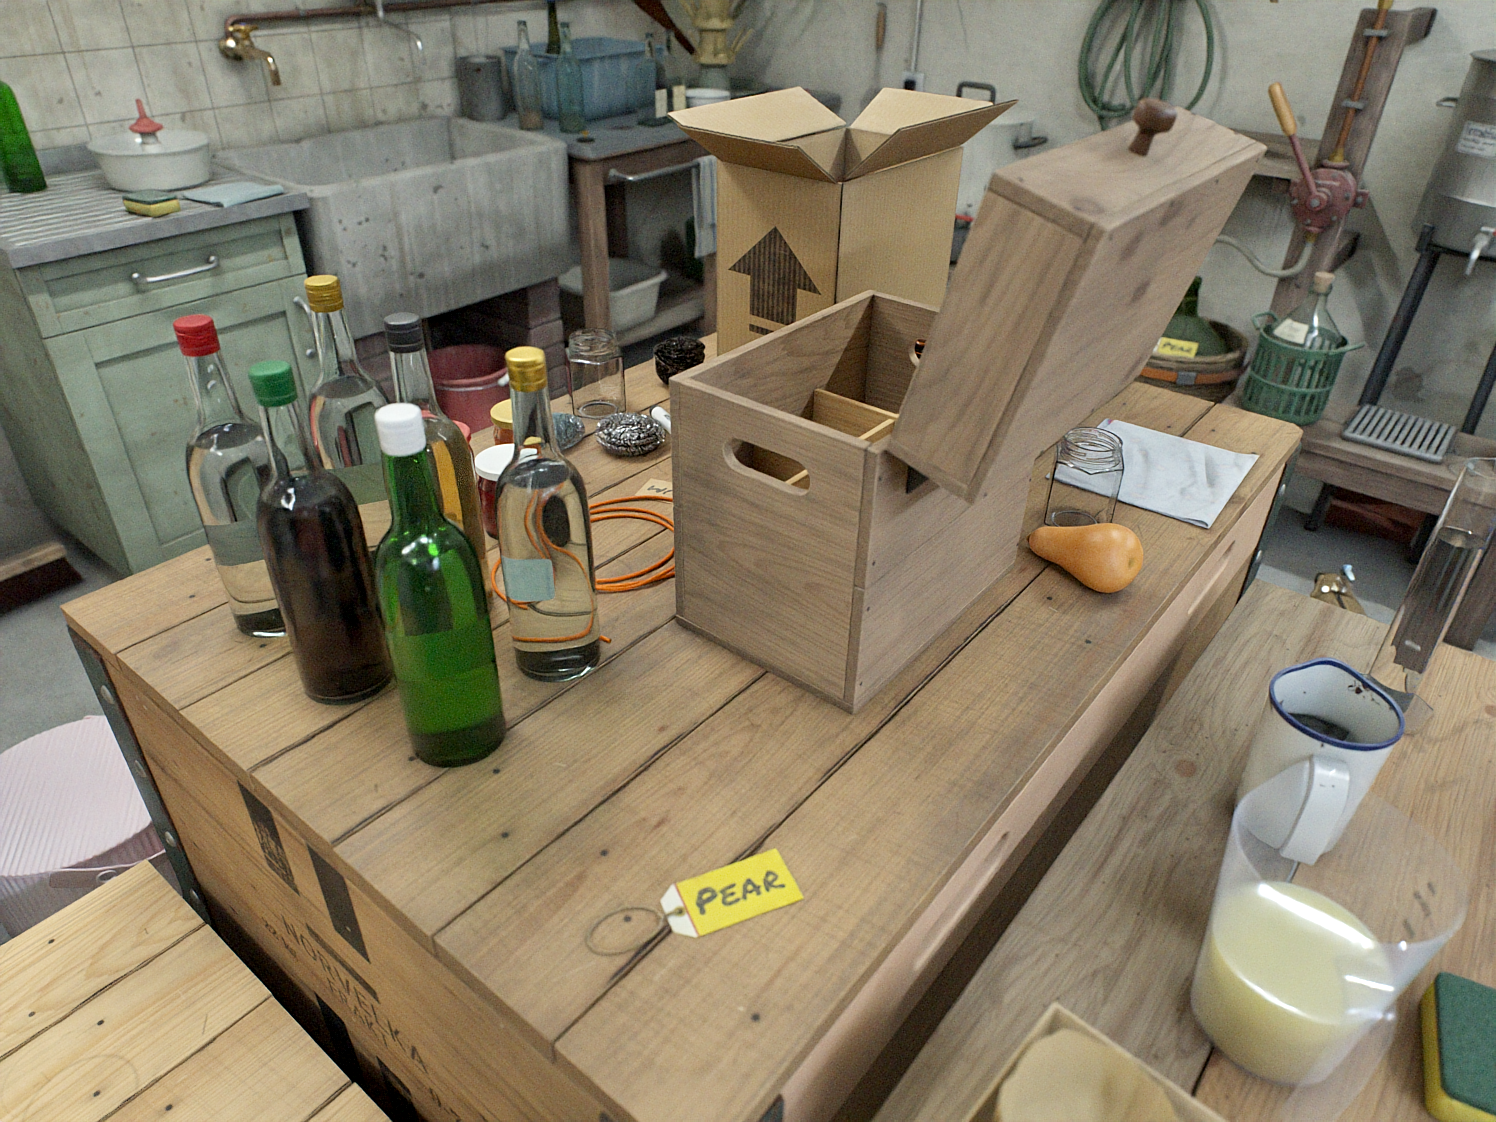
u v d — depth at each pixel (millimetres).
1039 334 596
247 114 2644
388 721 829
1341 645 1038
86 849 1374
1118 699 985
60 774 1488
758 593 854
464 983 659
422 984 718
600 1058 593
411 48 2926
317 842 742
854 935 666
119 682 927
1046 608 977
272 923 950
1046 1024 587
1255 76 2781
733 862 715
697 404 804
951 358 640
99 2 2311
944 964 812
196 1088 874
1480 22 2444
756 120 1287
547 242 2836
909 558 817
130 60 2398
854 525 752
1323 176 2298
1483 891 781
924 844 731
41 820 1414
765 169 1163
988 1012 690
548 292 2969
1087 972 717
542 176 2732
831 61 3562
